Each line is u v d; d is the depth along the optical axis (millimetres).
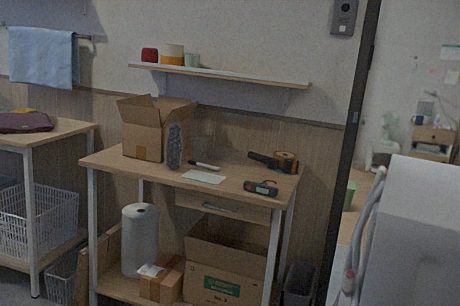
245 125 1705
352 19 1449
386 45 4033
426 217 906
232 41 1639
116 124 1923
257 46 1609
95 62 1881
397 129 3935
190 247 1519
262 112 1668
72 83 1894
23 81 1929
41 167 2150
